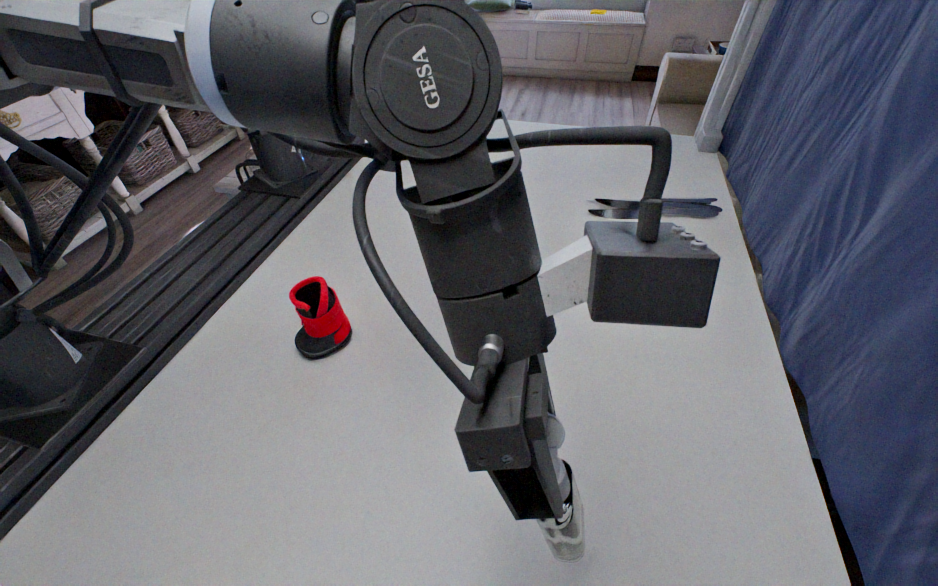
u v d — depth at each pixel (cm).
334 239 69.6
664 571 35.3
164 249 214.0
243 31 15.6
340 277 62.9
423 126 15.9
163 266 60.3
